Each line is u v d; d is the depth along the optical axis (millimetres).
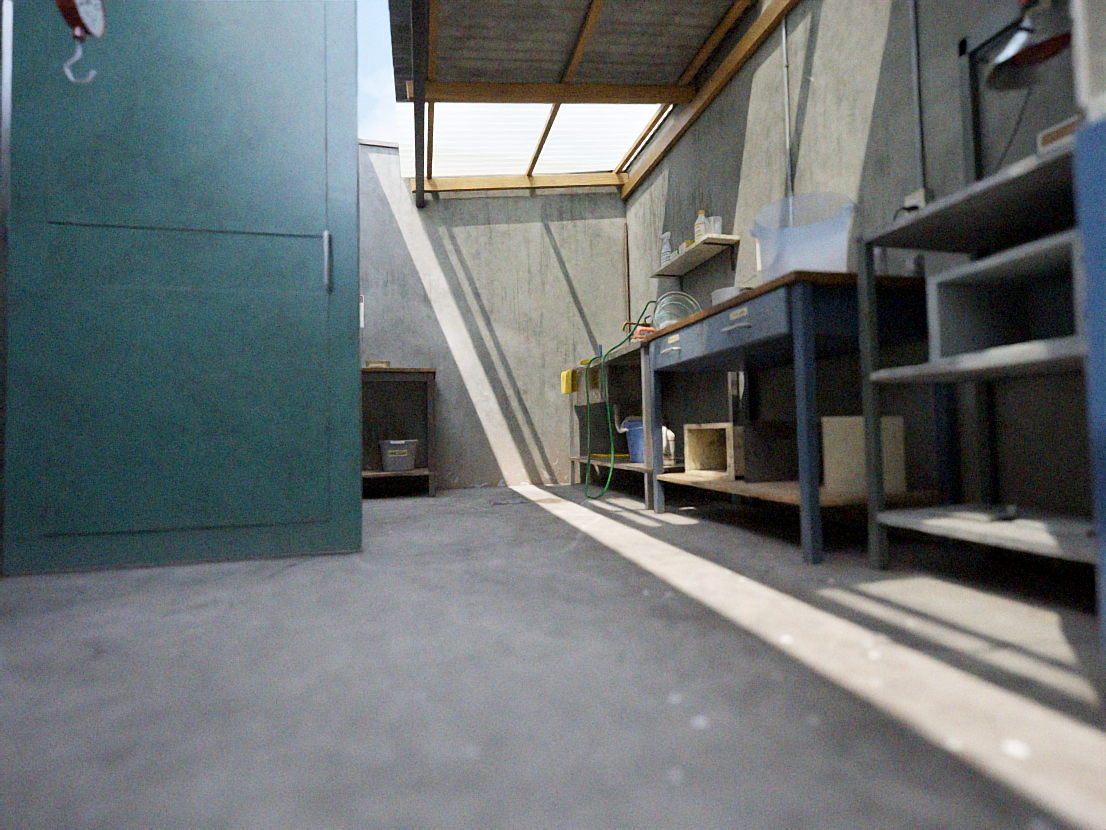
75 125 1731
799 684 842
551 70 3071
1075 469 1427
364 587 1441
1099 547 731
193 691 865
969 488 1704
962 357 1340
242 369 1808
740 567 1560
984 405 1621
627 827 546
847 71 2165
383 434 3940
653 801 584
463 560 1726
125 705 824
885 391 2008
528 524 2381
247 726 755
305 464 1839
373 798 599
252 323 1820
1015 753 654
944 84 1767
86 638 1111
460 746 695
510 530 2243
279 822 565
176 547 1748
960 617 1117
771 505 2674
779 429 2157
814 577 1439
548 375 4272
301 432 1840
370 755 680
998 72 1361
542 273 4293
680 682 857
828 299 1670
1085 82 755
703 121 3260
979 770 623
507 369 4191
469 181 4093
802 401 1597
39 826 567
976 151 1646
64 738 735
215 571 1655
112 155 1750
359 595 1369
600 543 1940
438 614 1210
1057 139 1446
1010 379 1582
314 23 1903
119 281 1743
